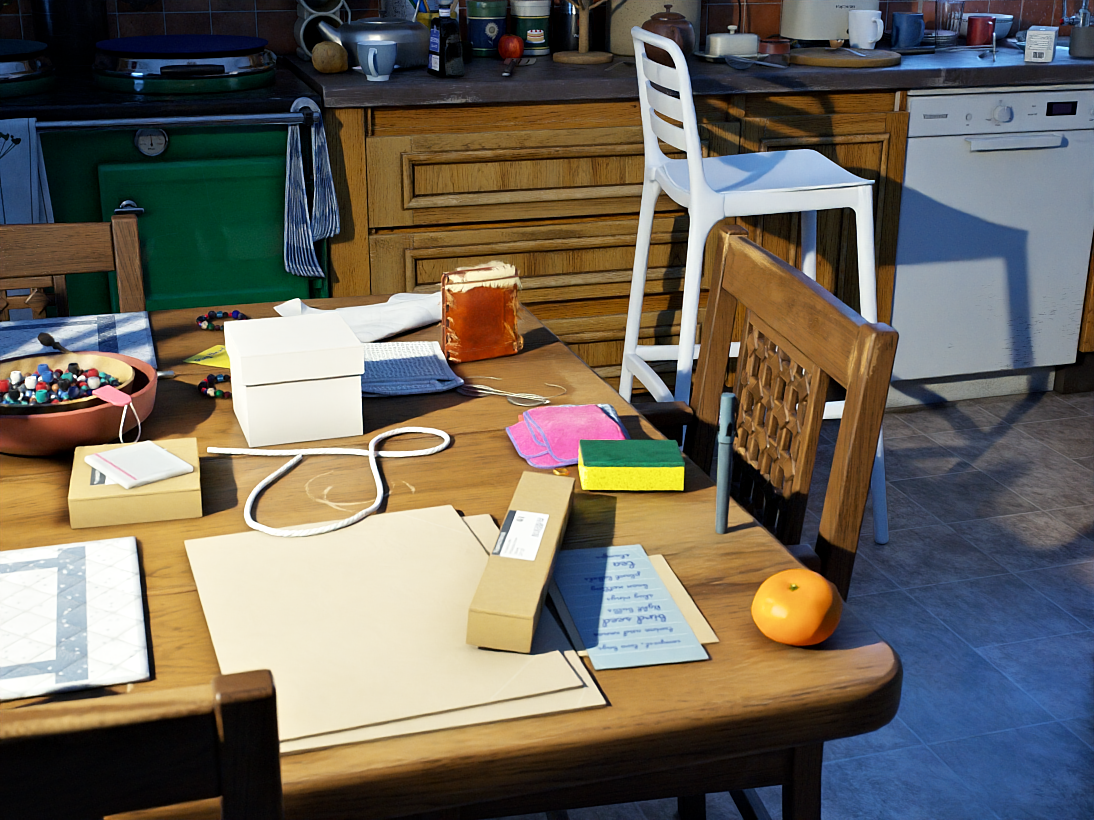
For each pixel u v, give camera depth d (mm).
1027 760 2320
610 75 3294
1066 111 3671
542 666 1091
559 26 3696
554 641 1134
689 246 2824
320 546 1288
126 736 827
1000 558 3027
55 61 3380
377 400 1680
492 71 3350
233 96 3022
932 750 2345
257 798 869
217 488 1429
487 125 3266
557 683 1068
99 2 3384
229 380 1744
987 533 3145
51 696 1058
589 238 3382
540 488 1343
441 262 3303
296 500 1403
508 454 1521
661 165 3140
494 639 1105
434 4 3723
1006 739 2377
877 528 3075
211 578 1227
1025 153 3681
